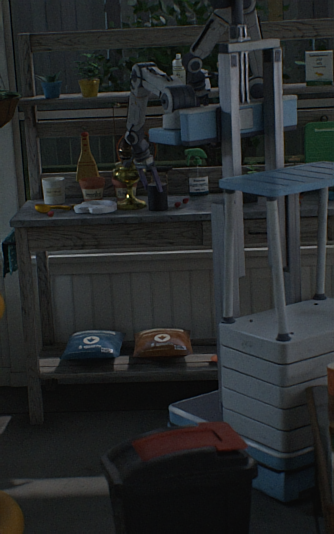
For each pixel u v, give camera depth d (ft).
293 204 15.339
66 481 15.577
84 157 17.887
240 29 14.734
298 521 14.170
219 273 15.024
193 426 12.593
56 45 17.693
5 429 17.438
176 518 12.082
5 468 16.085
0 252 18.813
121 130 17.928
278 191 13.601
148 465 11.849
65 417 17.772
